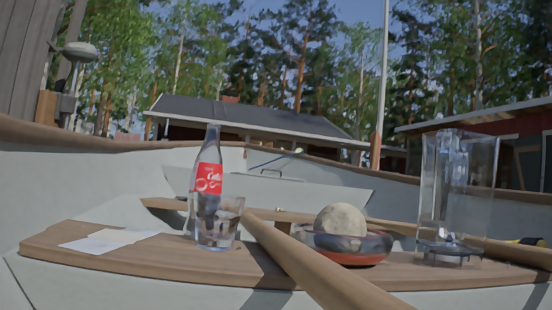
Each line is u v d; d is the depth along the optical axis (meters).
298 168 2.602
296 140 11.157
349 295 0.299
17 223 0.505
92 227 0.639
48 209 0.650
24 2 1.514
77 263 0.447
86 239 0.529
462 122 8.459
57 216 0.689
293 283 0.507
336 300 0.311
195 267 0.484
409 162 10.780
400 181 1.893
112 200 1.154
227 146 2.798
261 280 0.498
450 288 0.561
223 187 1.853
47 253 0.439
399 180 1.901
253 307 0.485
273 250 0.552
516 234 1.172
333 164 2.399
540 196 1.102
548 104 5.732
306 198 1.938
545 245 0.753
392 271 0.591
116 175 1.284
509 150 8.895
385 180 1.999
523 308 0.588
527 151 6.201
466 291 0.559
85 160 0.953
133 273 0.463
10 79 1.500
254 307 0.485
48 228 0.562
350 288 0.308
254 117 14.548
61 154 0.765
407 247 1.590
